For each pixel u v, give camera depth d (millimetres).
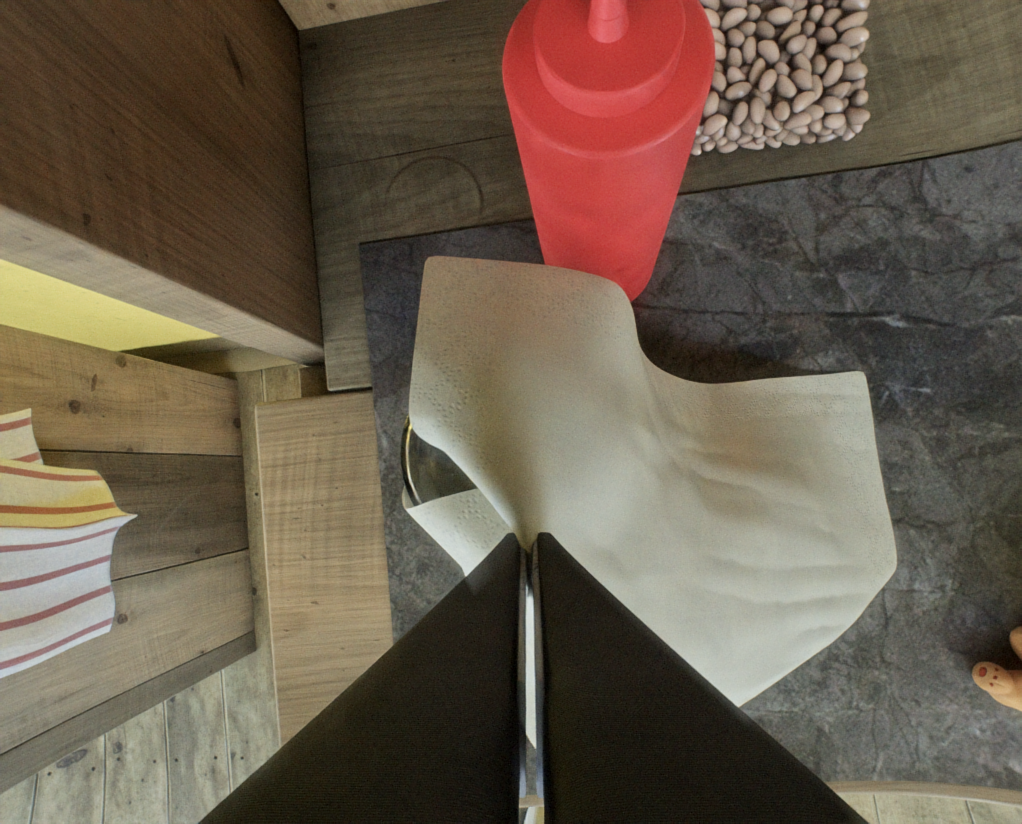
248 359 1282
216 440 1187
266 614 1245
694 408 256
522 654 95
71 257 183
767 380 283
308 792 65
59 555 722
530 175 189
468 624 103
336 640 318
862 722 281
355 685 86
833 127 282
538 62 148
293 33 340
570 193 178
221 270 244
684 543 198
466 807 64
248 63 284
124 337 1131
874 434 287
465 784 67
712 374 300
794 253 298
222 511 1181
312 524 324
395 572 315
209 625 1103
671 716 77
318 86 339
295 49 340
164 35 225
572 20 145
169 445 1053
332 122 337
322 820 61
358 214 332
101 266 192
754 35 285
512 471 143
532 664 267
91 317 998
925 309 289
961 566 280
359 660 316
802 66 277
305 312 315
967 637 278
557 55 145
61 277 197
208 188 241
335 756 71
